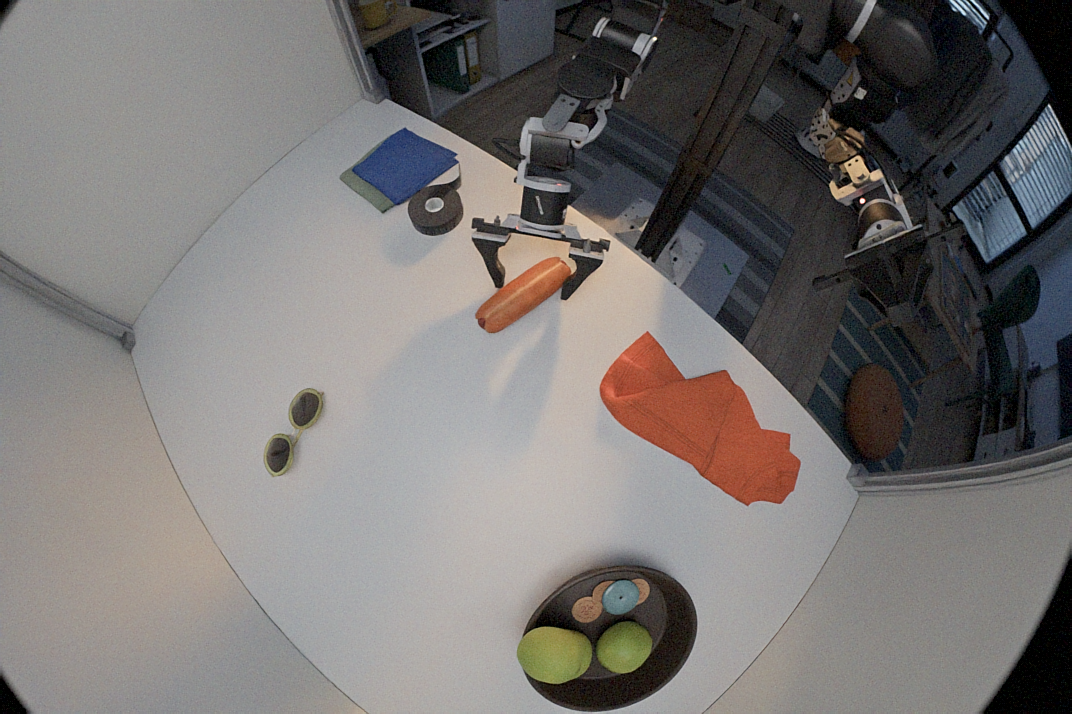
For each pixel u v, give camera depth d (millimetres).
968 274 815
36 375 219
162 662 161
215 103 419
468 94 1604
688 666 339
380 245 542
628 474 432
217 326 515
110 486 279
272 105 518
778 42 251
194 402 476
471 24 1273
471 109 1651
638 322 491
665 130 1580
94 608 131
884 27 118
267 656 303
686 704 315
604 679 341
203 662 211
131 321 523
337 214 566
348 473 442
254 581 391
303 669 330
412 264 529
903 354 1176
